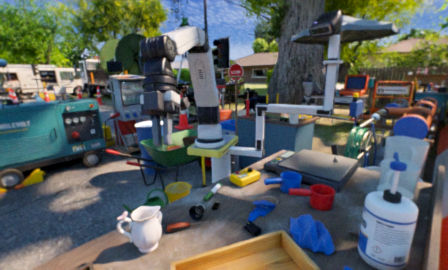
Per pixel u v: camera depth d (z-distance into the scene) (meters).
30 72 14.637
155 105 0.419
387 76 8.553
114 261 0.593
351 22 4.773
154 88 0.433
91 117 3.435
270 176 1.068
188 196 0.905
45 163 3.086
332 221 0.736
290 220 0.745
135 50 11.485
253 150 1.013
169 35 0.501
